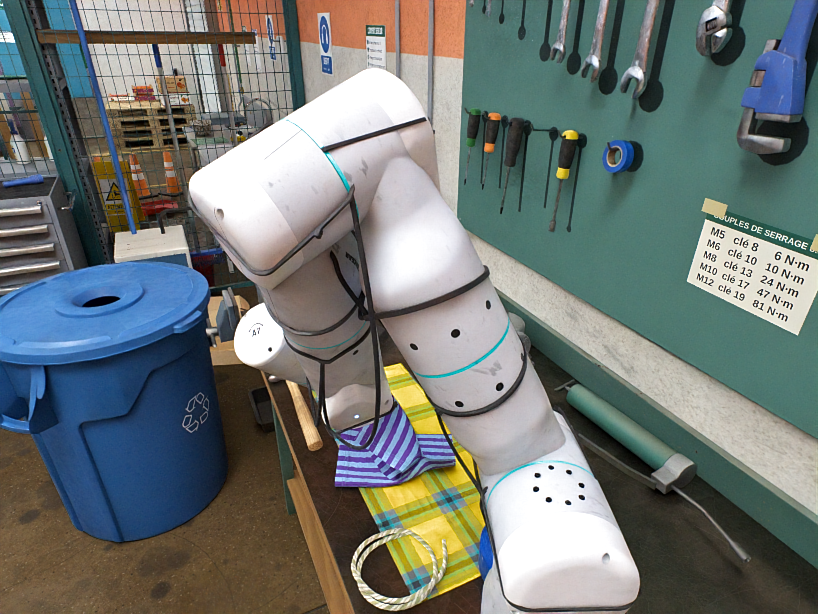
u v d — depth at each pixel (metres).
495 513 0.530
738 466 1.023
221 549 1.987
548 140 1.323
